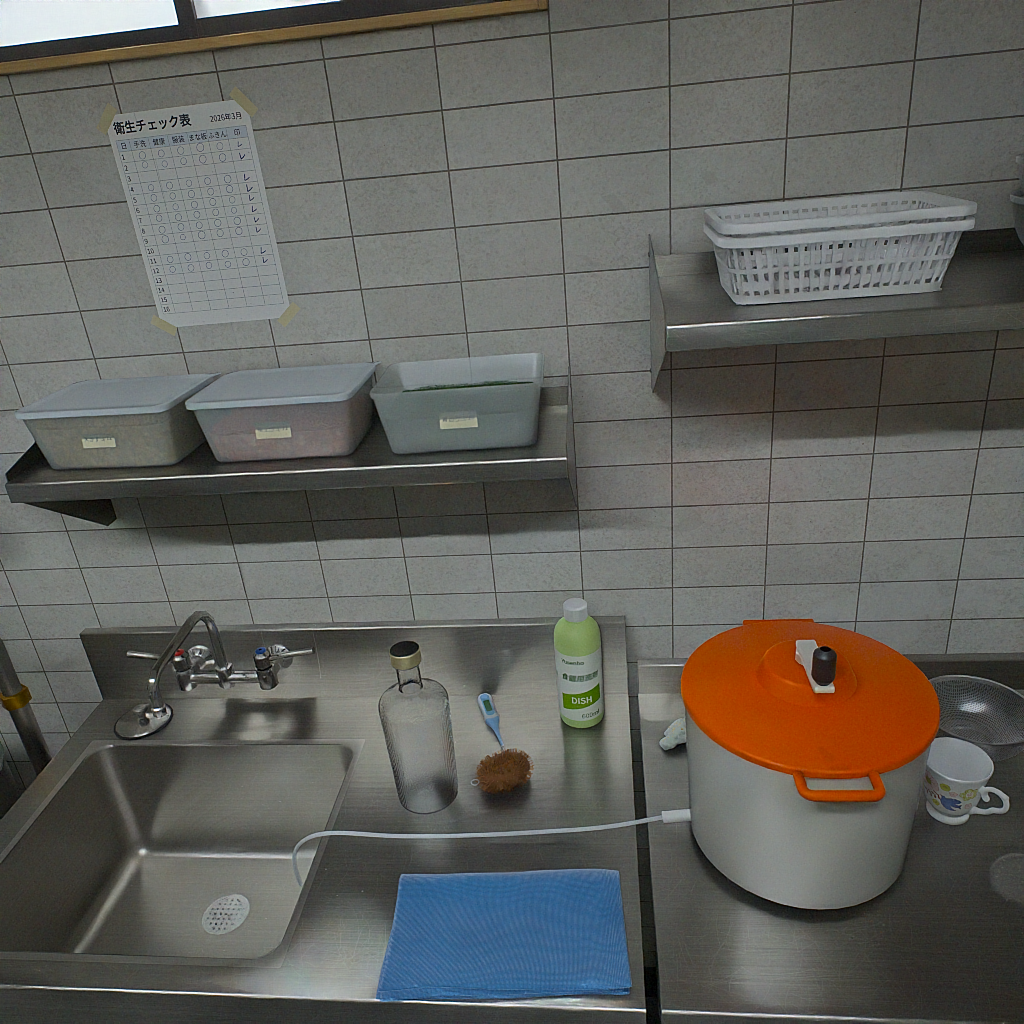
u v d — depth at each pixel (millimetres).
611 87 1074
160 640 1510
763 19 1025
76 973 1050
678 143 1094
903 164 1078
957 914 1012
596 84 1074
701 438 1266
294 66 1101
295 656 1414
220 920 1406
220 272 1229
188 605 1500
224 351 1283
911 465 1251
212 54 1104
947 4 999
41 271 1258
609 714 1411
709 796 1045
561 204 1141
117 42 1186
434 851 1176
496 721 1402
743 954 990
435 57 1079
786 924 1021
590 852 1149
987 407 1202
